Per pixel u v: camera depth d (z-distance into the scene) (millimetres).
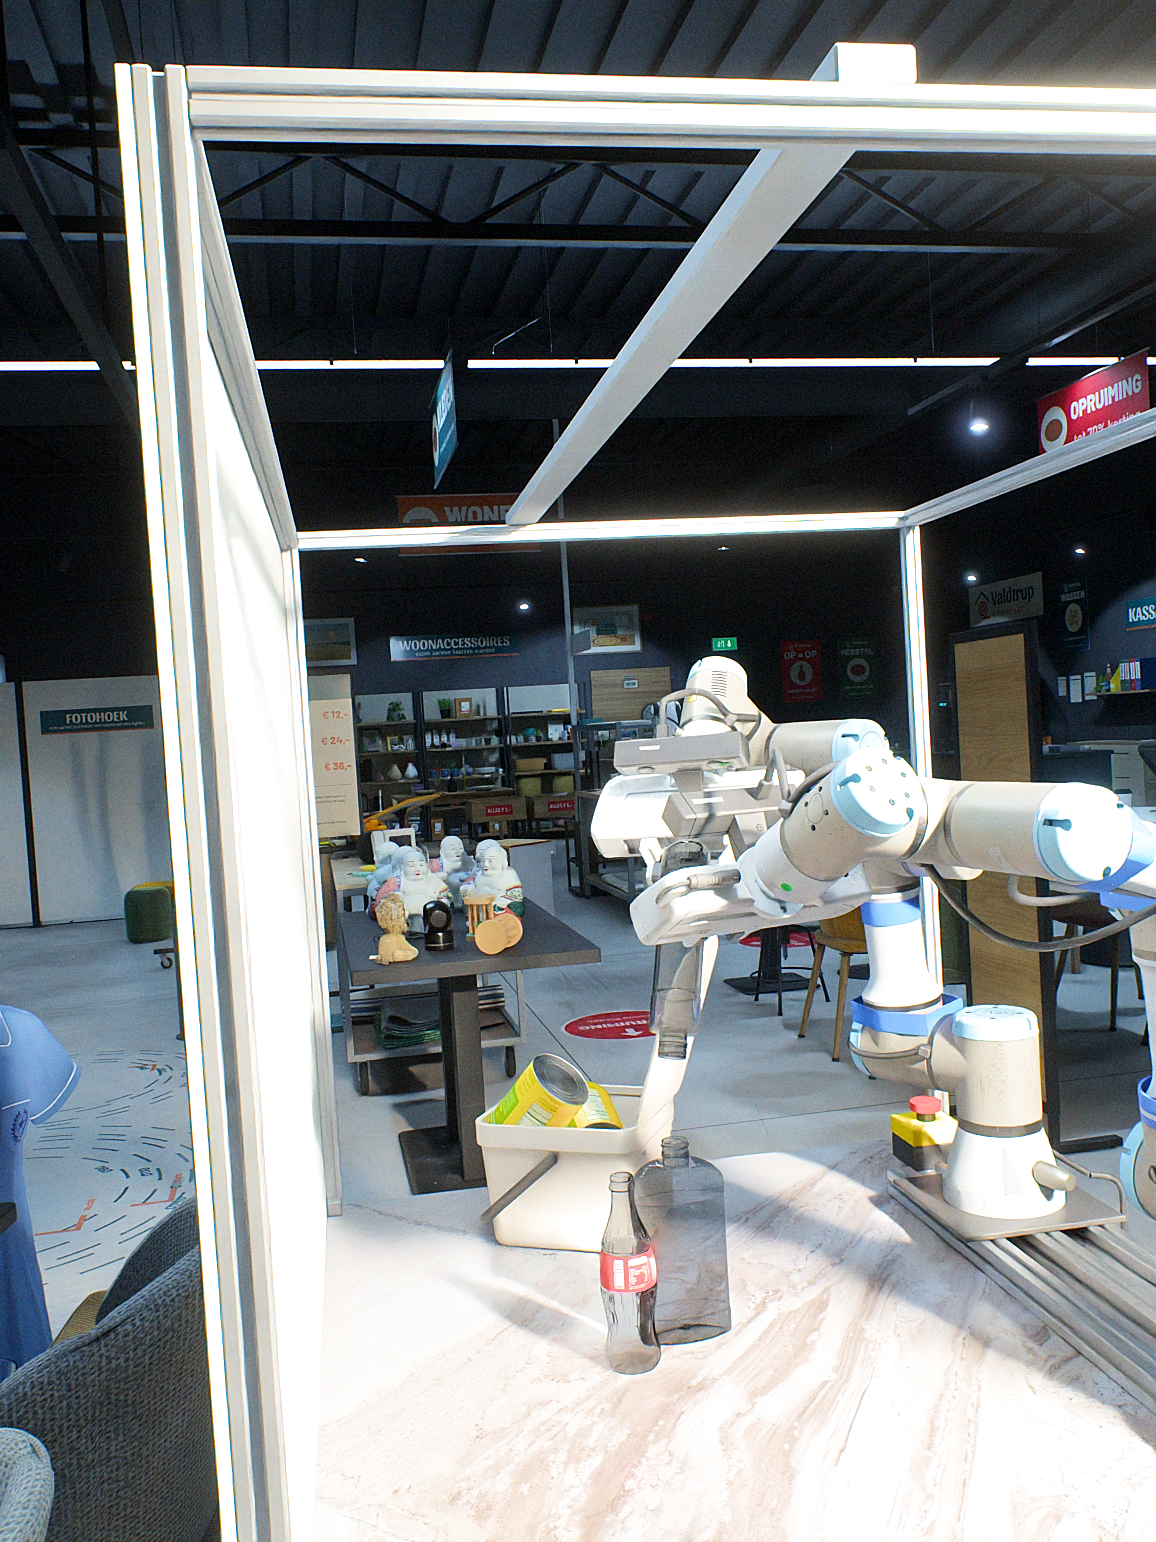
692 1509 965
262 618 1108
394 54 6315
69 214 7937
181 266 497
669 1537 934
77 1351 1344
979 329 8846
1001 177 7849
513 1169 1459
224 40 5969
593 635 16568
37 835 10834
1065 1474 980
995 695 4101
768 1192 1598
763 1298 1308
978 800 898
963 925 4397
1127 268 7292
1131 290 5106
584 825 10502
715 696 1289
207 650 502
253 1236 510
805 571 17137
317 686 6433
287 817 1304
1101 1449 1010
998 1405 1082
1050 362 8334
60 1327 3178
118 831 10963
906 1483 981
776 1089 4828
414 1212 1604
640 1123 1408
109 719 10928
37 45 5914
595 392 1059
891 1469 1000
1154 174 7976
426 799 8873
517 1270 1413
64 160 7218
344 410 9112
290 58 6160
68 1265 3565
